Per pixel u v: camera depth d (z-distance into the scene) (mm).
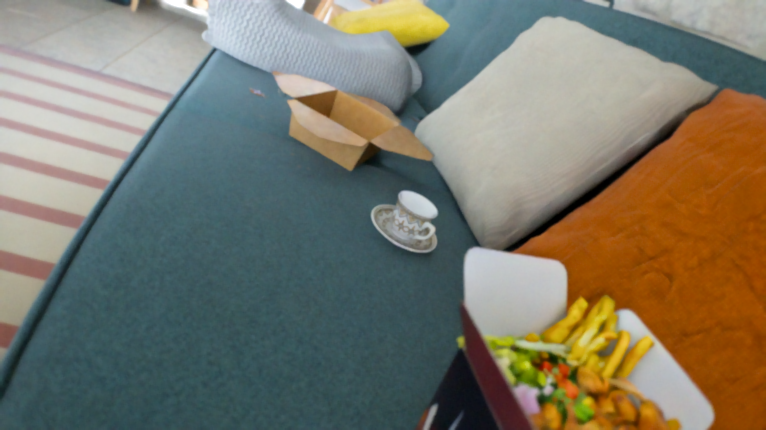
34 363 195
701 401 198
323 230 428
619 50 539
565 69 580
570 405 196
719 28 642
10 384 183
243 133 524
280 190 454
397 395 294
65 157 916
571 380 216
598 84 520
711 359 269
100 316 237
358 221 475
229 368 253
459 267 491
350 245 430
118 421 192
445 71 1238
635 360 228
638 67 503
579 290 379
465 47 1175
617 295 351
